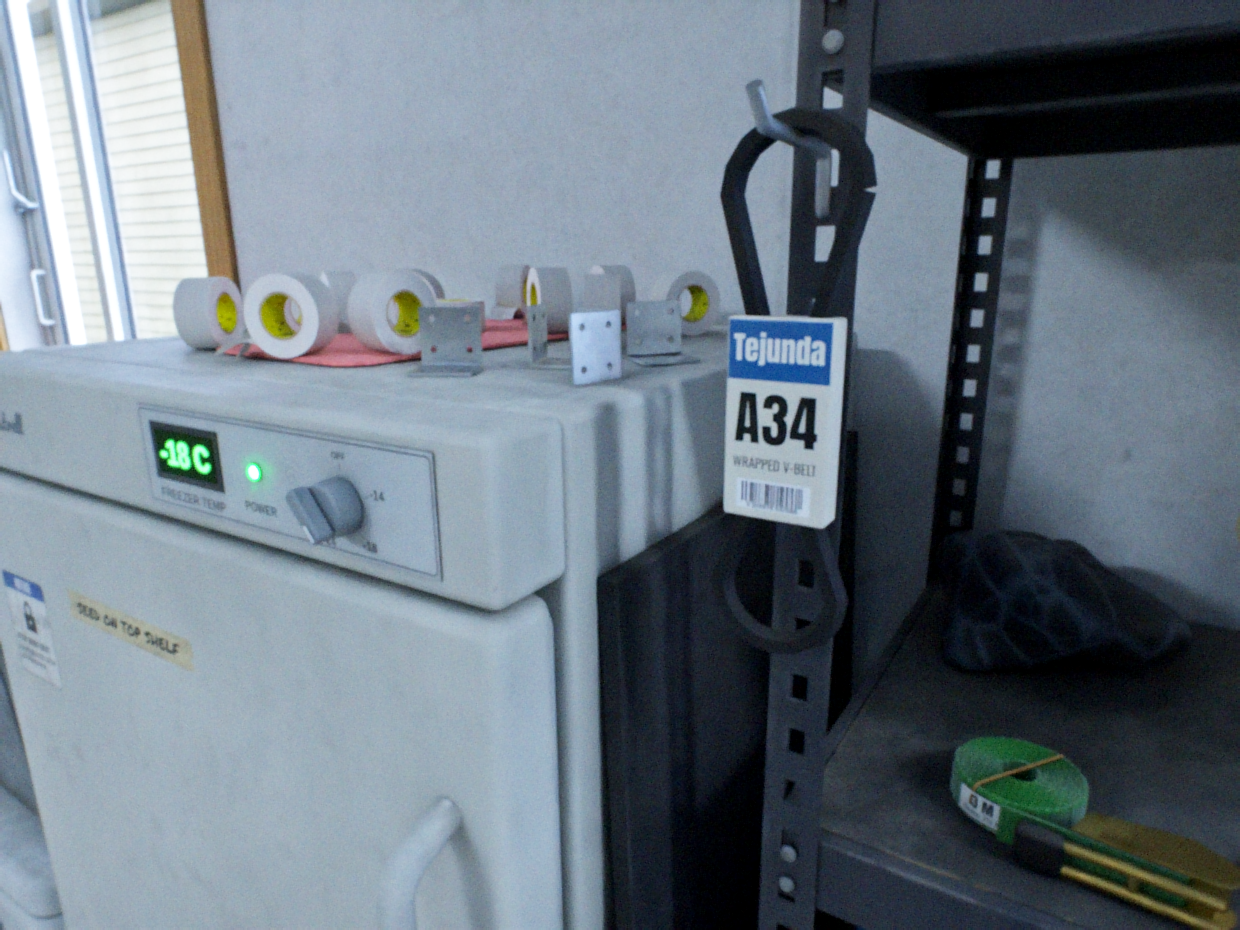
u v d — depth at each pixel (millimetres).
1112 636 655
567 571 496
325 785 566
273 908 650
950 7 380
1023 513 953
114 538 654
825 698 496
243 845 654
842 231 377
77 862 871
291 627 544
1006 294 910
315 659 537
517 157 1224
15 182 2256
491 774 469
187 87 1581
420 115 1306
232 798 645
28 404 693
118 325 2191
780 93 994
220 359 741
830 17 410
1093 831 488
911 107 564
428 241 1358
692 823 643
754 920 787
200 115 1578
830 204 428
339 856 577
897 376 995
